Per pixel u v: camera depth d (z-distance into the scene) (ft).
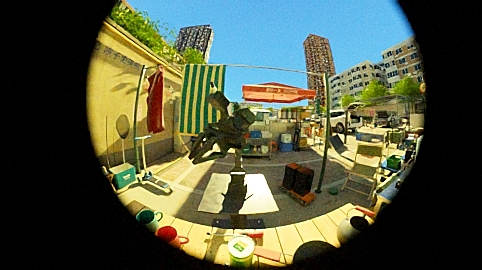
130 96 3.565
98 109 1.731
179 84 8.671
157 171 3.916
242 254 0.316
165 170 4.361
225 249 0.512
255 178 2.419
